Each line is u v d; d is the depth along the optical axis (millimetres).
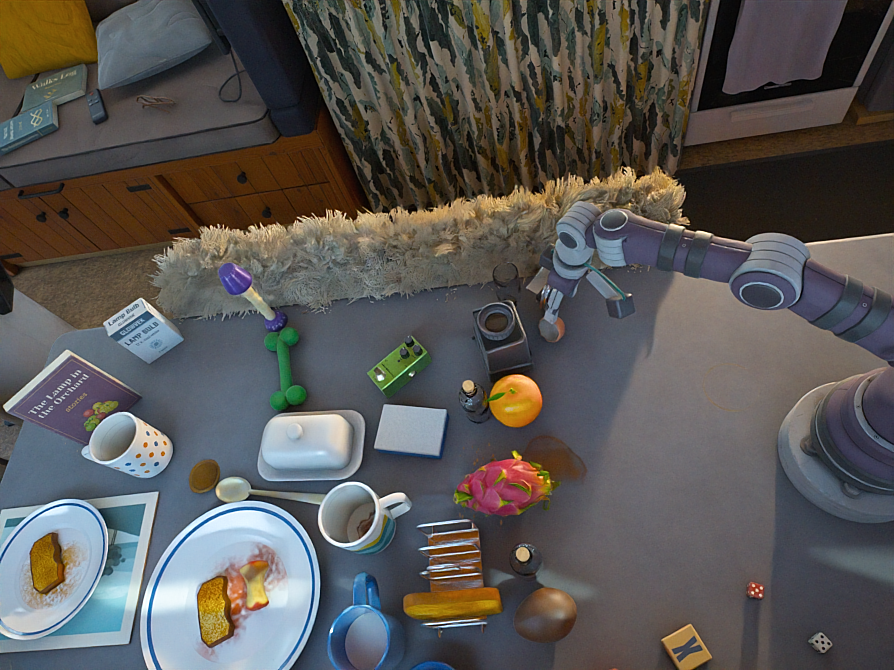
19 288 2345
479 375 895
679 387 821
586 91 1678
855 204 1743
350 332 984
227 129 1655
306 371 964
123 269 2273
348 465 859
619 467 784
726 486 745
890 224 1688
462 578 744
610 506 762
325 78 1594
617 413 821
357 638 701
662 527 737
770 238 518
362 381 932
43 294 2298
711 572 702
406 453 842
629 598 706
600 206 898
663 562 718
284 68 1526
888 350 507
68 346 1102
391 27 1494
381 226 1004
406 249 982
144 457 878
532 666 693
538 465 758
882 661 627
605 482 779
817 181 1810
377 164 1922
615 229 568
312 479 851
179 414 974
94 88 1872
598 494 773
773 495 728
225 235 1066
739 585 689
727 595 687
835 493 674
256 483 883
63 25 1854
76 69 1903
